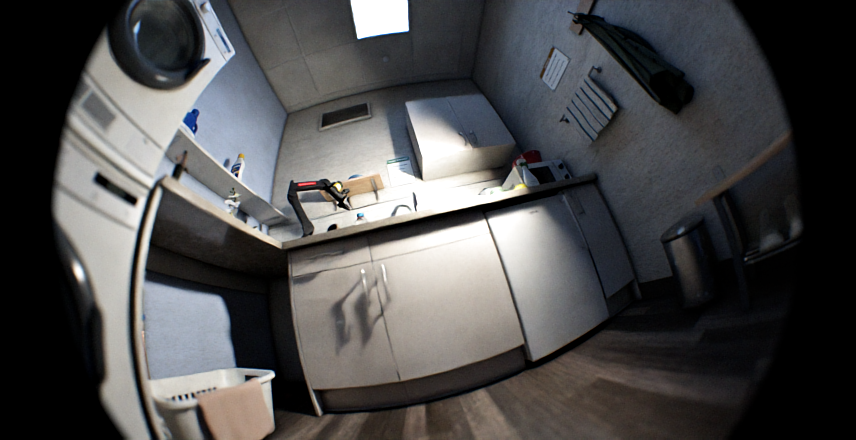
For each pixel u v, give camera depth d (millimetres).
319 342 778
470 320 841
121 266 138
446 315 850
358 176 1609
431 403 703
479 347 792
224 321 816
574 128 1201
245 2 797
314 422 564
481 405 592
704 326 258
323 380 706
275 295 1350
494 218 1030
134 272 180
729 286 262
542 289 888
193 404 193
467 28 1782
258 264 1019
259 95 1540
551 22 939
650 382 267
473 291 892
